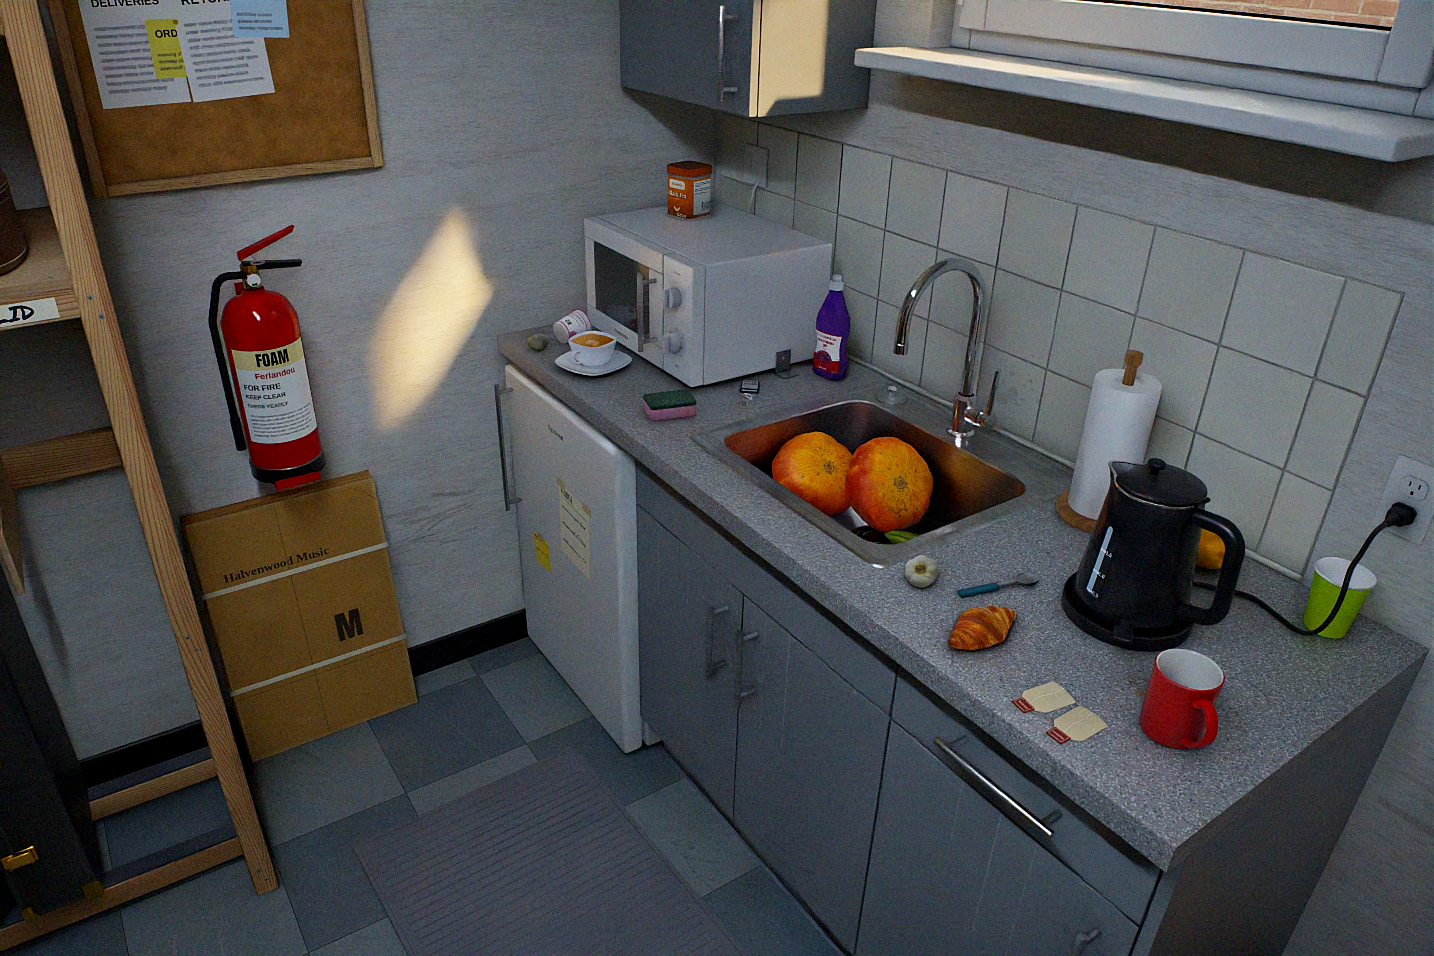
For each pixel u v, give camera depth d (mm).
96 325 1424
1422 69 1226
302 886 2043
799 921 2004
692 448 1846
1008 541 1585
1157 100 1341
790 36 1847
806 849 1810
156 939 1918
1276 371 1451
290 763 2349
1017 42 1749
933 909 1521
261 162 1910
